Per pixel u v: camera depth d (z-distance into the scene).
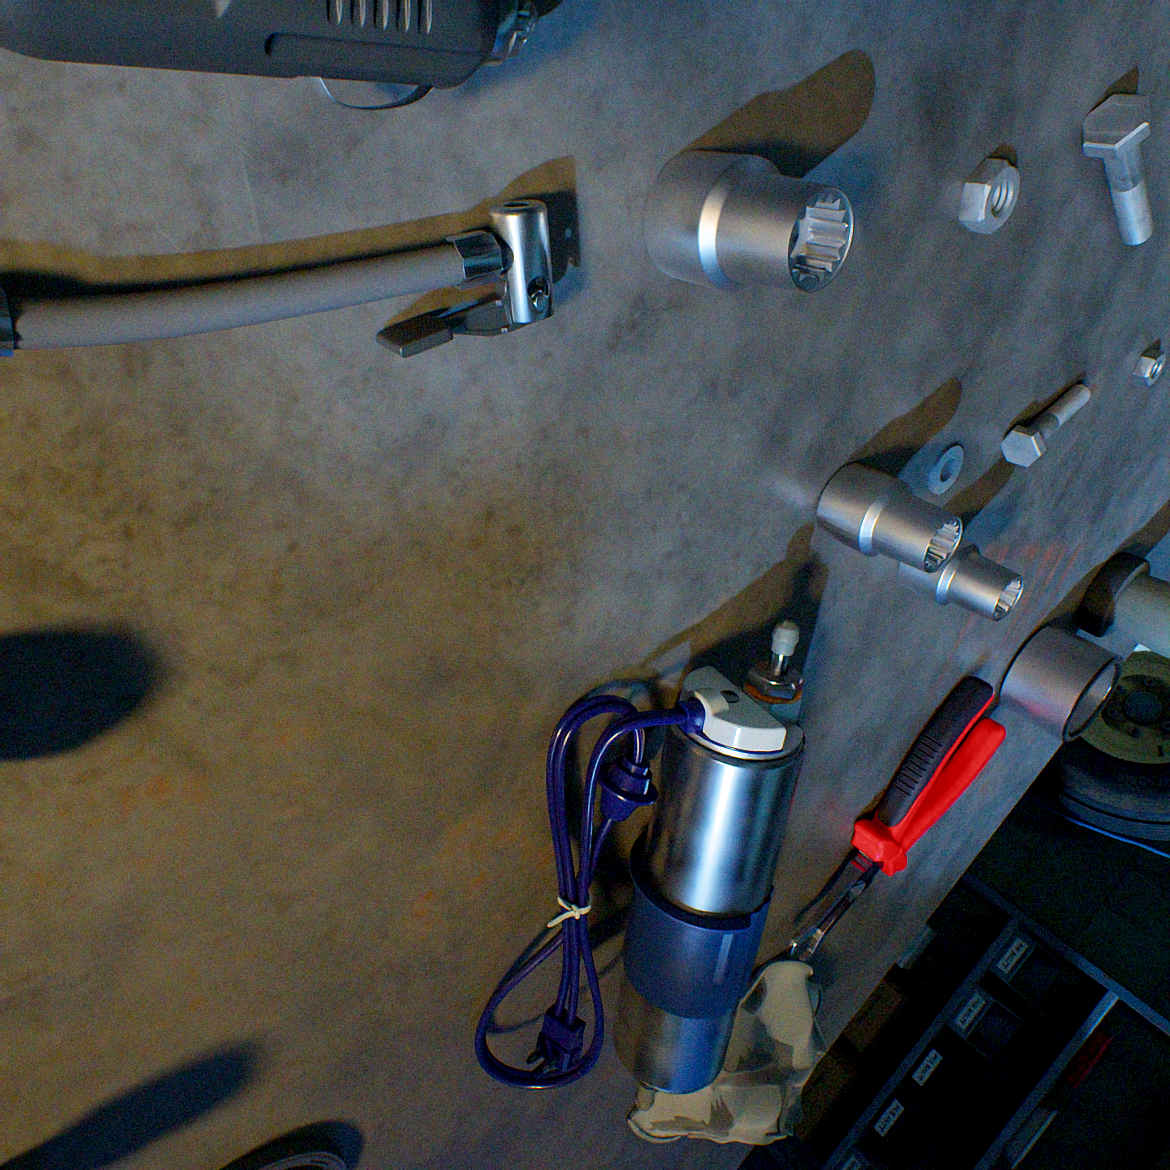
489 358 0.193
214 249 0.148
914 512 0.279
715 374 0.240
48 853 0.182
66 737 0.173
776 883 0.446
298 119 0.147
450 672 0.230
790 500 0.292
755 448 0.267
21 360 0.139
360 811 0.234
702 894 0.288
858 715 0.411
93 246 0.137
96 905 0.195
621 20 0.175
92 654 0.168
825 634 0.352
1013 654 0.510
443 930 0.283
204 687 0.187
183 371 0.154
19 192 0.129
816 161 0.226
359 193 0.159
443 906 0.277
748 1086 0.464
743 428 0.259
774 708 0.281
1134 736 2.441
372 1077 0.297
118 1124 0.232
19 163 0.127
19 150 0.126
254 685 0.194
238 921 0.225
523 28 0.145
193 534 0.169
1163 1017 2.132
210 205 0.145
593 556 0.244
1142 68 0.302
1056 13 0.259
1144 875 2.524
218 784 0.201
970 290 0.300
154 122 0.135
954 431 0.340
